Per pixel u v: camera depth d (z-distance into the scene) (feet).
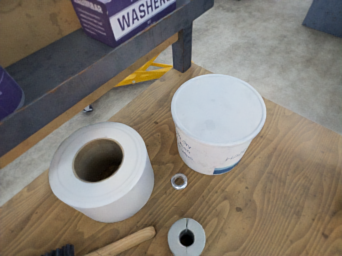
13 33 0.836
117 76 1.398
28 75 0.841
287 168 1.434
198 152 1.178
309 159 1.469
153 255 1.161
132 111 1.732
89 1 0.800
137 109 1.743
